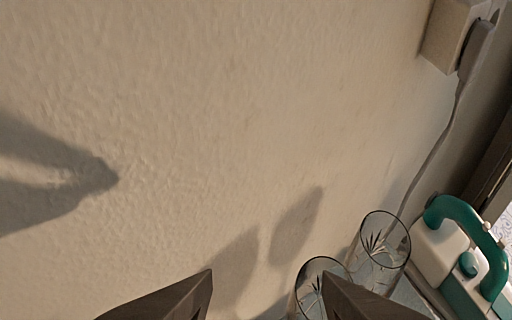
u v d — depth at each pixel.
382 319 0.082
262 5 0.172
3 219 0.144
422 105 0.398
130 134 0.167
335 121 0.284
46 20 0.113
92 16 0.124
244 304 0.397
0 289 0.164
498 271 0.353
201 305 0.123
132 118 0.163
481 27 0.255
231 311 0.385
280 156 0.262
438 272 0.425
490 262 0.362
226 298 0.354
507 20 0.461
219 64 0.178
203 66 0.172
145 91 0.159
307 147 0.279
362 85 0.278
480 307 0.374
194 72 0.171
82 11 0.120
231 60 0.181
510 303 0.369
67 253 0.183
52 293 0.193
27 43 0.112
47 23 0.113
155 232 0.222
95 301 0.224
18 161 0.134
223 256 0.297
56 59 0.123
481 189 1.250
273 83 0.211
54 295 0.195
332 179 0.346
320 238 0.425
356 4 0.216
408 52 0.298
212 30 0.163
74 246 0.184
